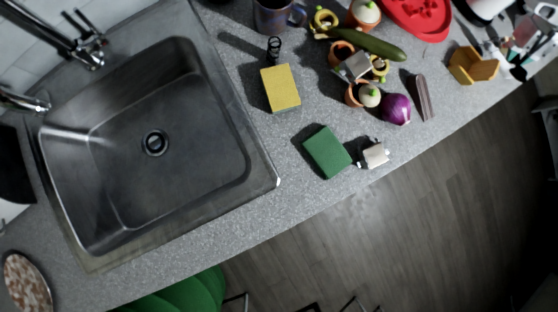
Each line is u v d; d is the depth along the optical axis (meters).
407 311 1.473
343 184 0.479
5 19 0.220
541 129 1.638
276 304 1.379
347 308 1.425
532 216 1.621
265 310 1.373
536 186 1.625
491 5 0.433
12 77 0.336
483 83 0.521
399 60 0.426
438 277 1.497
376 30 0.488
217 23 0.454
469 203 1.521
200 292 0.975
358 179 0.482
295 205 0.470
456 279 1.517
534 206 1.624
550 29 0.212
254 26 0.461
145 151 0.601
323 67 0.475
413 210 1.468
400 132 0.492
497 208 1.557
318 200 0.474
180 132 0.612
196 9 0.449
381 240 1.445
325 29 0.442
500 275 1.577
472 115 0.515
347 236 1.422
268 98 0.430
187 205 0.583
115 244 0.495
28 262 0.391
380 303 1.449
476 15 0.491
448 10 0.508
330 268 1.412
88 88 0.433
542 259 1.662
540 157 1.633
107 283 0.430
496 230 1.559
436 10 0.504
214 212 0.451
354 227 1.426
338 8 0.479
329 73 0.477
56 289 0.413
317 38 0.459
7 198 0.325
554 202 1.528
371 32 0.487
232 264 1.354
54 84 0.413
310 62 0.473
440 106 0.504
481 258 1.544
